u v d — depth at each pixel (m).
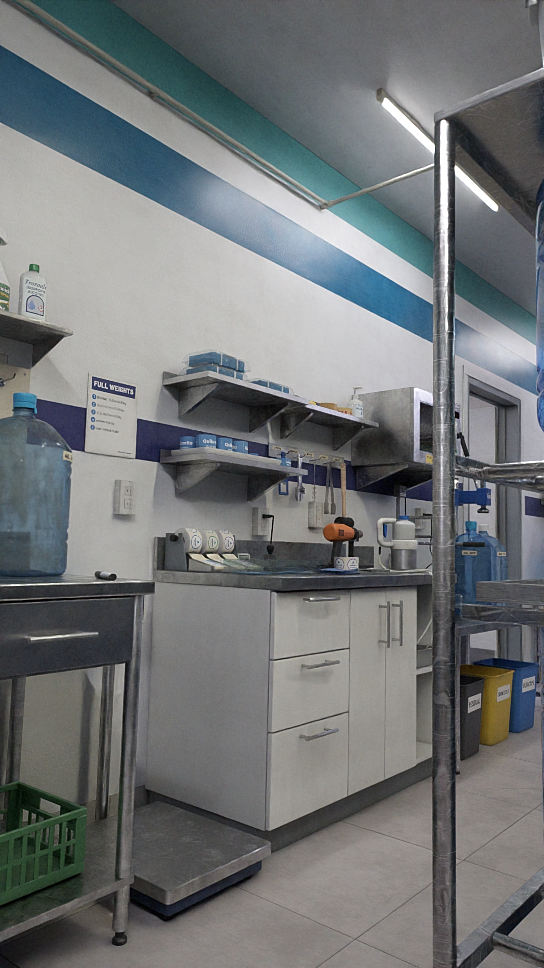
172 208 2.701
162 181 2.668
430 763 3.005
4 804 2.032
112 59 2.456
